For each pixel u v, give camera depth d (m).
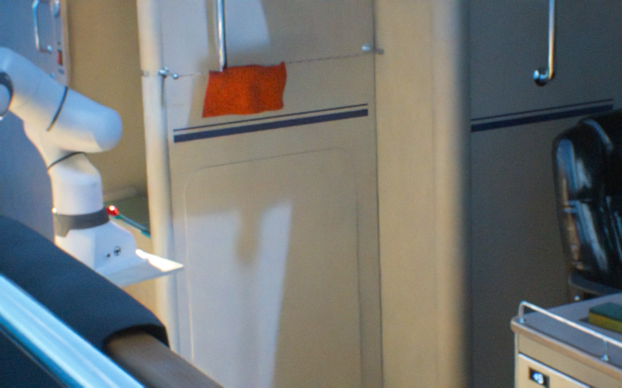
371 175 4.640
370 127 4.607
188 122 4.309
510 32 4.316
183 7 4.237
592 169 4.083
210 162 4.366
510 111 4.367
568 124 4.478
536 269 4.520
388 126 4.558
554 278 4.560
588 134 4.105
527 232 4.478
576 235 4.075
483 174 4.361
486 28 4.273
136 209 5.003
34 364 1.136
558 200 4.100
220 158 4.379
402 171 4.523
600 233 4.080
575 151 4.067
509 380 4.547
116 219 4.760
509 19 4.306
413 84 4.401
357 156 4.603
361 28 4.528
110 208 3.581
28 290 1.132
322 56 4.481
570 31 4.419
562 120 4.465
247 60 4.363
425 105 4.360
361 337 4.731
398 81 4.472
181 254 4.374
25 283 1.140
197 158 4.343
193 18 4.257
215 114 4.234
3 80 3.202
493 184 4.385
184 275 4.391
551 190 4.493
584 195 4.069
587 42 4.457
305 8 4.424
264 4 4.357
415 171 4.458
